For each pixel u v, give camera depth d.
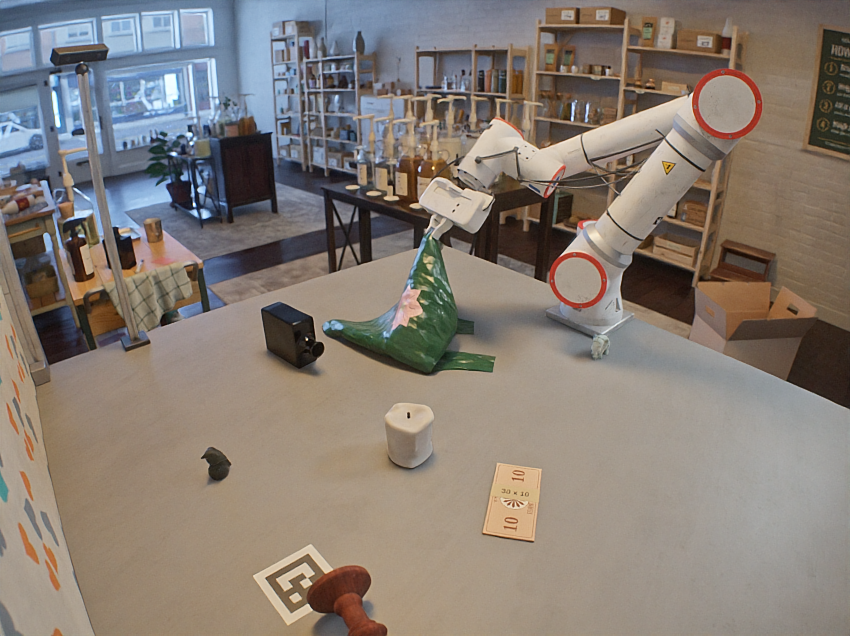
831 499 0.641
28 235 2.592
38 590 0.350
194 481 0.709
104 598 0.512
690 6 3.148
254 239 4.542
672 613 0.514
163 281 1.523
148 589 0.534
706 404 0.881
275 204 5.289
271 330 1.007
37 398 0.868
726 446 0.774
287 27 6.757
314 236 4.602
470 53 4.872
